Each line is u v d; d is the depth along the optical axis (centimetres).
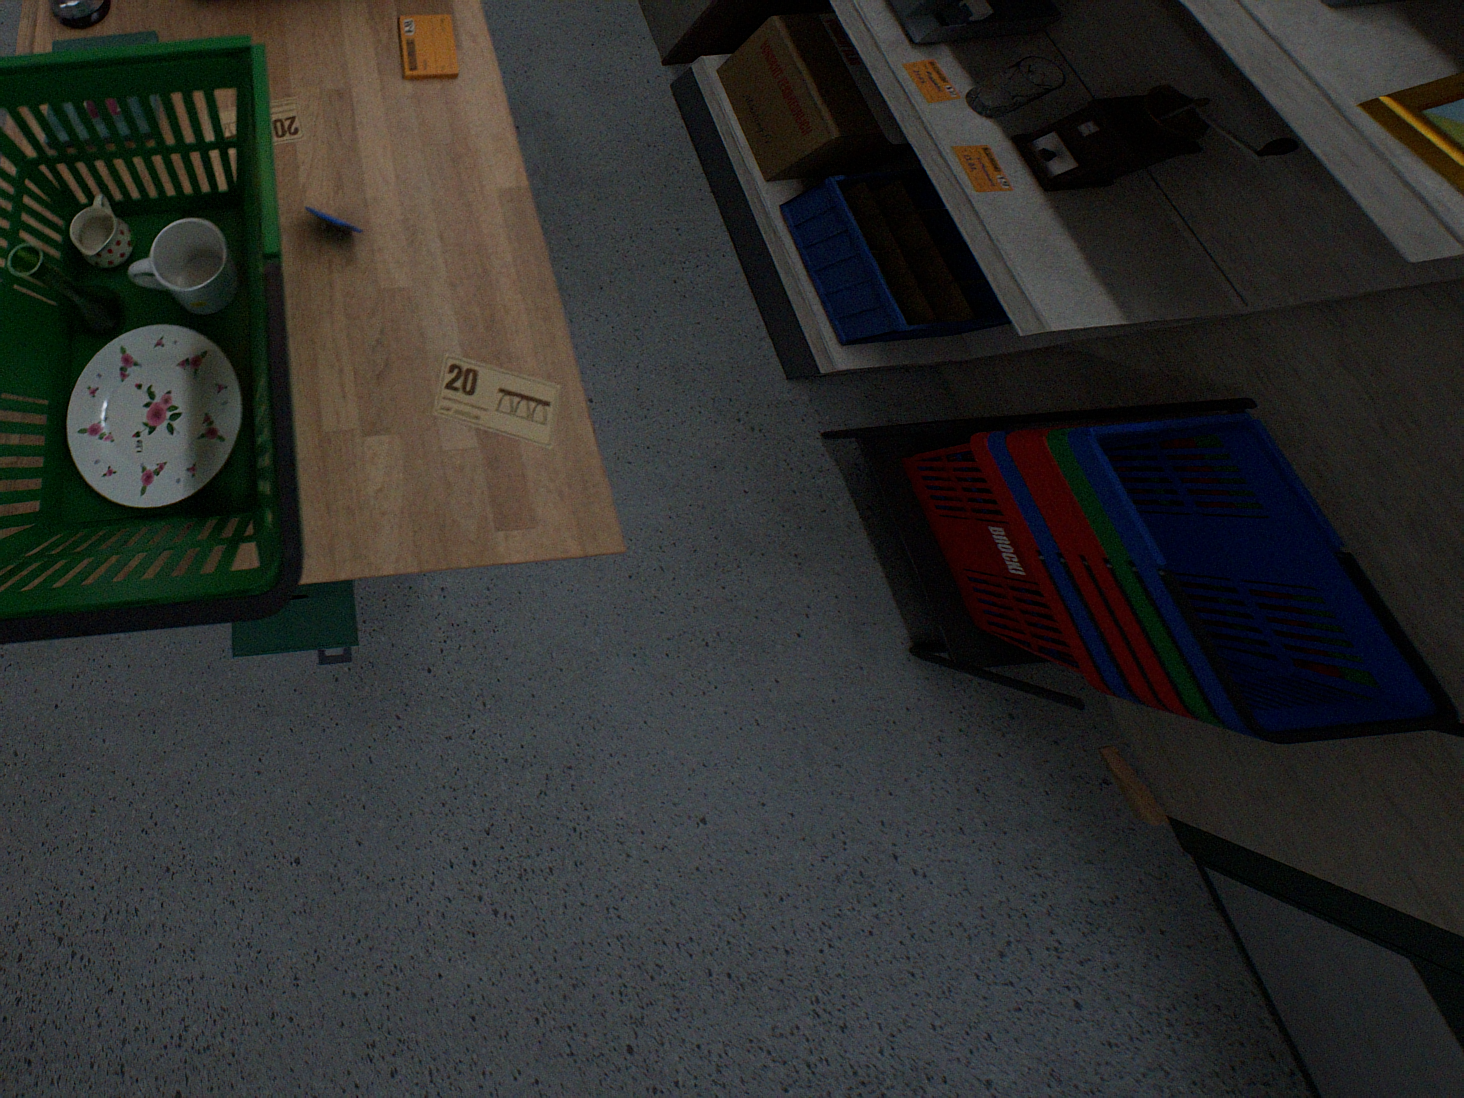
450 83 74.0
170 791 120.0
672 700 123.4
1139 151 93.7
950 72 115.4
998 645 115.7
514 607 130.7
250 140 48.0
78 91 50.2
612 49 189.2
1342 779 93.6
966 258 131.9
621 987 107.3
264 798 119.1
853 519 135.5
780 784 117.7
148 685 127.0
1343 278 86.1
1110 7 107.8
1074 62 113.3
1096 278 98.7
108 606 33.4
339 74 75.0
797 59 141.9
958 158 107.9
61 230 63.2
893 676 124.0
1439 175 63.3
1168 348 108.3
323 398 59.5
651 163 172.8
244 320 62.5
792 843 114.3
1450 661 83.6
